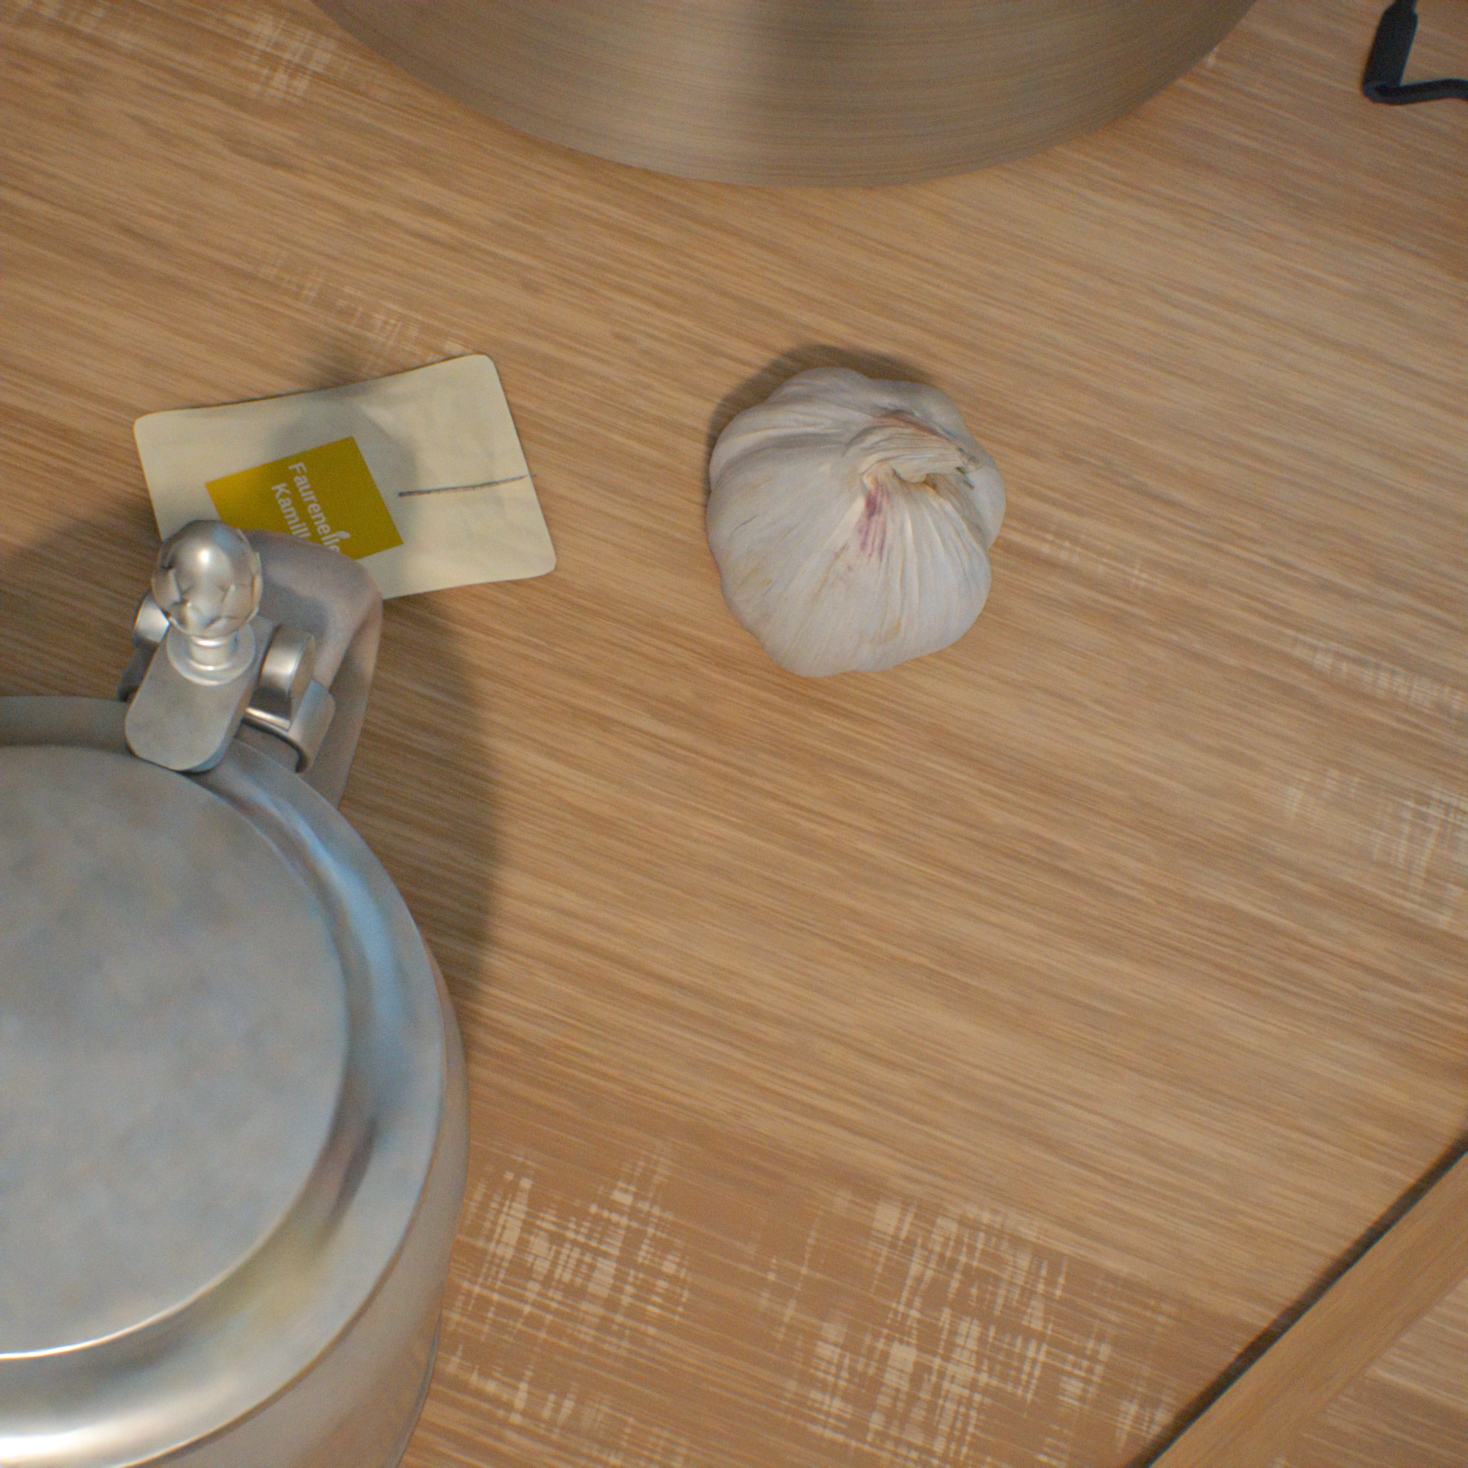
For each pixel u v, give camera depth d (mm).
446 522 435
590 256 470
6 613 424
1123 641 453
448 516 436
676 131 458
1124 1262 407
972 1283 402
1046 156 495
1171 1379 400
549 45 445
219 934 267
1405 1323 404
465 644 434
